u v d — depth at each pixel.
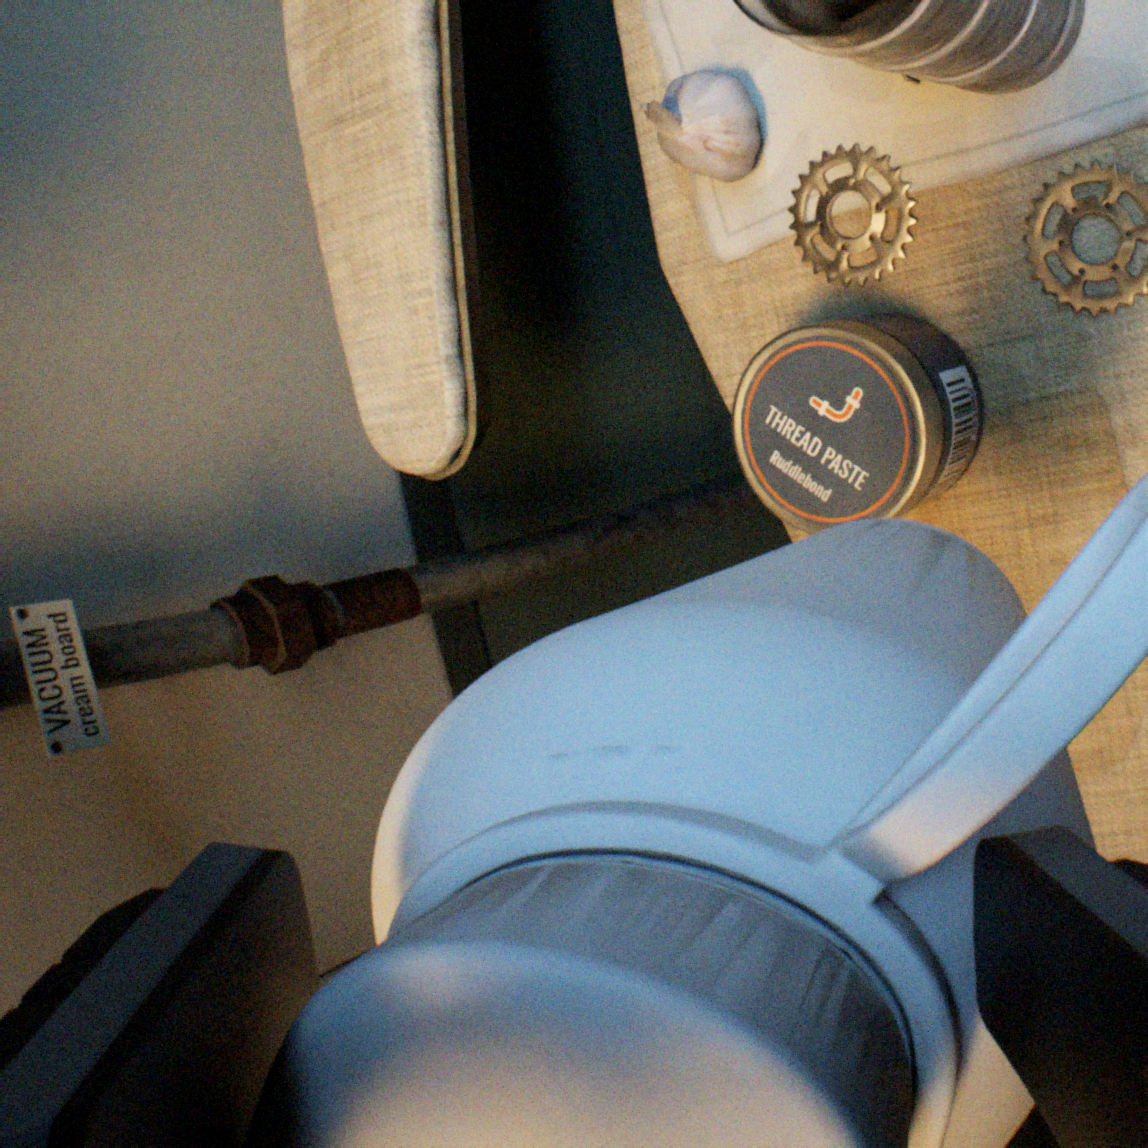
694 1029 0.056
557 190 0.821
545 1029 0.057
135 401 0.497
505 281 0.752
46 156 0.488
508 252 0.762
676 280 0.663
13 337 0.445
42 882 0.359
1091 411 0.540
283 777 0.485
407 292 0.528
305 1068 0.057
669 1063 0.055
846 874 0.080
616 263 0.854
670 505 0.732
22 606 0.343
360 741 0.536
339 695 0.538
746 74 0.648
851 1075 0.058
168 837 0.413
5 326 0.443
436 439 0.517
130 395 0.495
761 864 0.081
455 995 0.058
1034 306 0.560
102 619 0.435
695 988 0.059
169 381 0.518
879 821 0.076
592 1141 0.054
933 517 0.575
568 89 0.861
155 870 0.400
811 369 0.534
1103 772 0.516
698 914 0.071
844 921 0.079
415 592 0.537
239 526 0.526
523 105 0.814
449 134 0.543
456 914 0.067
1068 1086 0.061
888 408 0.514
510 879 0.076
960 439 0.539
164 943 0.056
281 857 0.074
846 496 0.520
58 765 0.383
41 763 0.377
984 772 0.072
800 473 0.533
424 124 0.536
